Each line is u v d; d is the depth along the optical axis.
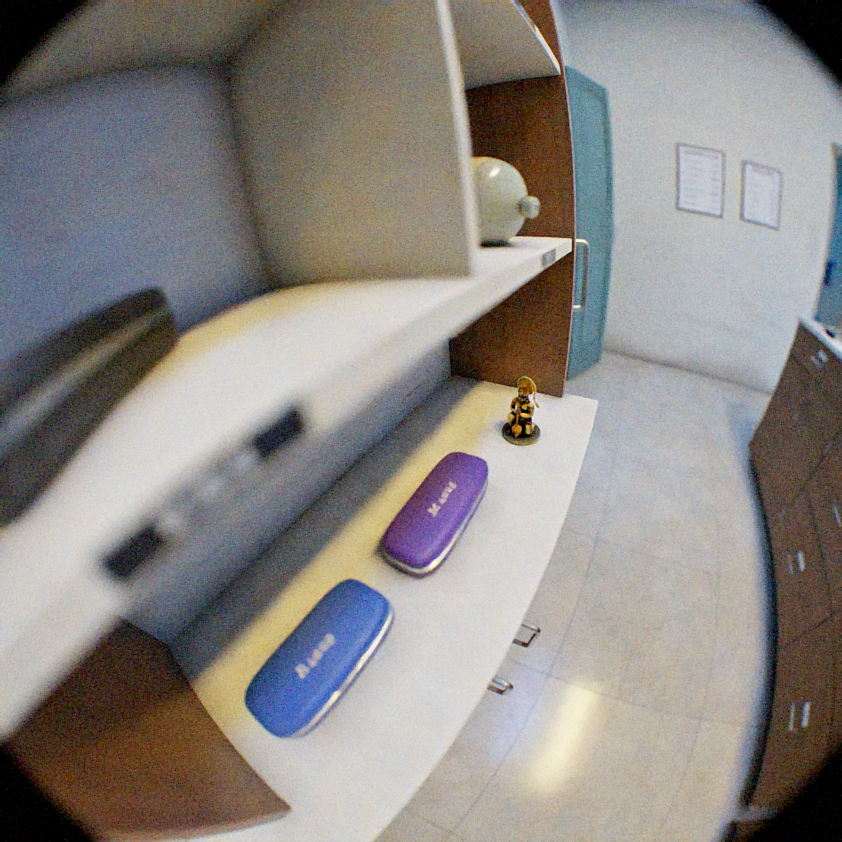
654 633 0.759
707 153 1.109
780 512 0.761
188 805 0.054
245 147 0.185
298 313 0.152
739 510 1.020
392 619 0.252
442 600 0.275
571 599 0.958
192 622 0.254
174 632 0.236
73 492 0.053
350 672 0.198
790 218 0.934
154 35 0.058
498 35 0.158
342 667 0.195
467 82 0.276
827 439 0.538
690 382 1.944
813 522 0.526
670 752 0.406
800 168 0.664
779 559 0.663
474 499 0.333
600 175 1.439
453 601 0.272
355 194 0.168
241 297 0.252
